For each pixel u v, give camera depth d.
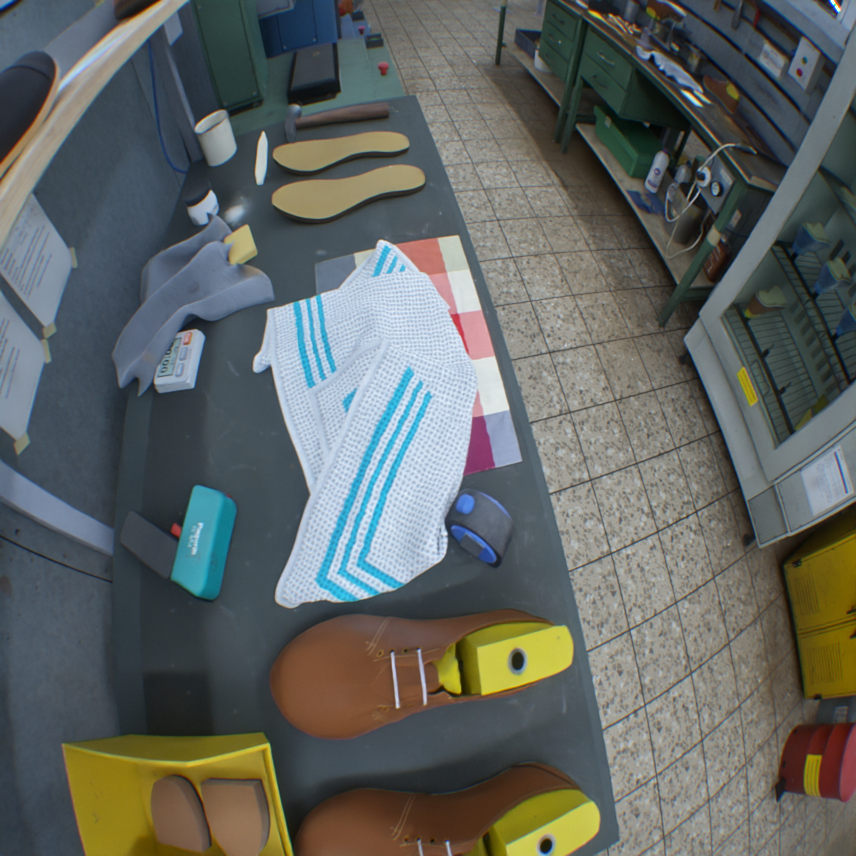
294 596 0.350
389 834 0.238
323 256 0.544
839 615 0.749
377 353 0.429
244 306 0.505
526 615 0.315
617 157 1.829
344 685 0.287
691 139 2.587
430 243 0.553
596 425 1.429
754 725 0.930
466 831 0.227
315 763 0.304
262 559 0.379
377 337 0.464
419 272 0.499
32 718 0.226
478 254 1.760
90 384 0.508
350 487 0.389
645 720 1.009
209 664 0.333
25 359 0.336
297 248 0.553
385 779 0.301
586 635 1.136
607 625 1.145
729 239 1.633
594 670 1.090
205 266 0.496
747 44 0.898
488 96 2.476
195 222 0.579
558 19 1.714
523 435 0.438
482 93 2.494
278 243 0.559
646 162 1.674
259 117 0.896
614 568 1.219
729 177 0.987
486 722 0.324
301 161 0.632
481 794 0.268
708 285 1.495
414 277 0.495
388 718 0.282
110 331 0.578
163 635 0.339
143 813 0.243
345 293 0.497
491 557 0.342
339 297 0.496
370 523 0.372
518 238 1.817
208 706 0.315
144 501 0.396
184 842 0.229
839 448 0.690
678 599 1.164
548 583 0.375
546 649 0.262
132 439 0.427
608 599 1.179
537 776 0.267
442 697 0.259
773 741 0.880
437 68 2.688
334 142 0.664
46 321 0.386
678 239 1.571
